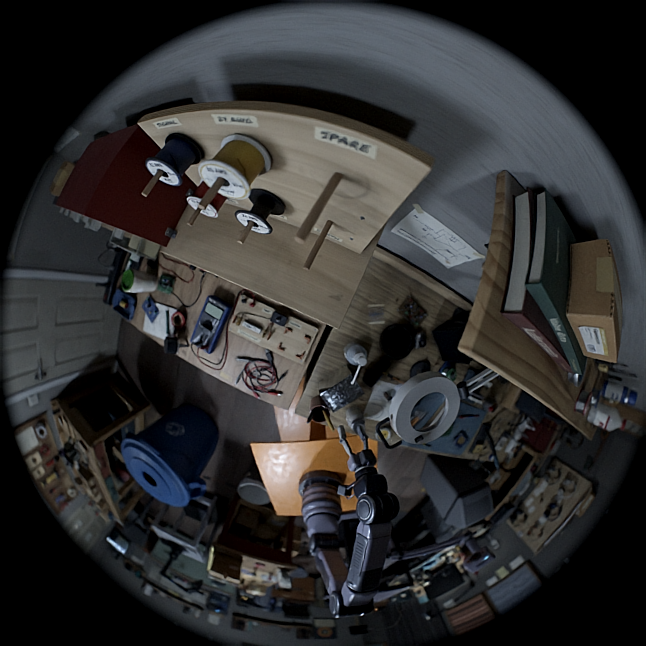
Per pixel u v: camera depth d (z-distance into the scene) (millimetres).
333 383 576
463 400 713
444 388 346
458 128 125
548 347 142
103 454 688
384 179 135
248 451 1512
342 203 201
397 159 106
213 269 326
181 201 283
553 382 170
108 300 537
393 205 166
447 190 245
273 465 767
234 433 1487
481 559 208
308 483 736
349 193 176
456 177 208
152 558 719
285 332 626
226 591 877
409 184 127
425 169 103
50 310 426
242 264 330
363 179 146
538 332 129
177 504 756
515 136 83
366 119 174
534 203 114
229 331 631
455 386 348
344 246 337
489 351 152
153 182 128
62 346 594
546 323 126
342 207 210
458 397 352
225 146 121
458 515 938
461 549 940
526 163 104
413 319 666
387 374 587
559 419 473
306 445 765
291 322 630
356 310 653
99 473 569
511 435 788
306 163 148
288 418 1489
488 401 707
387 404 693
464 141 139
